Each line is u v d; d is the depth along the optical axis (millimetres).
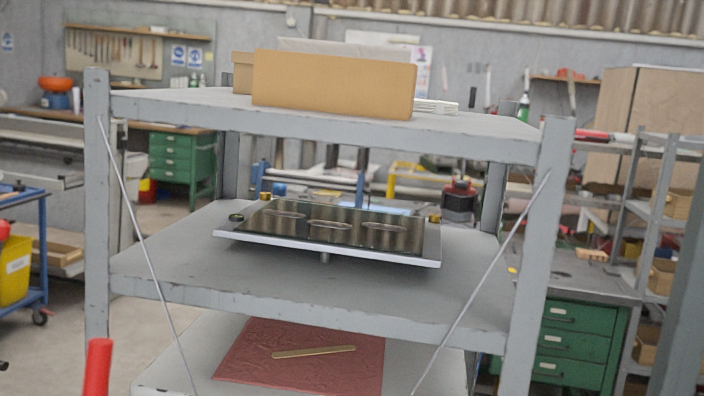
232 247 917
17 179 3075
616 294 2257
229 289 749
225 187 1241
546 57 5707
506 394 709
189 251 878
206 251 886
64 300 3635
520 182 3116
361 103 752
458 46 5815
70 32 6369
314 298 747
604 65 5640
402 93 741
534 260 670
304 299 741
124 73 6368
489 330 703
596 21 5640
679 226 2351
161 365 884
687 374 609
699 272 586
